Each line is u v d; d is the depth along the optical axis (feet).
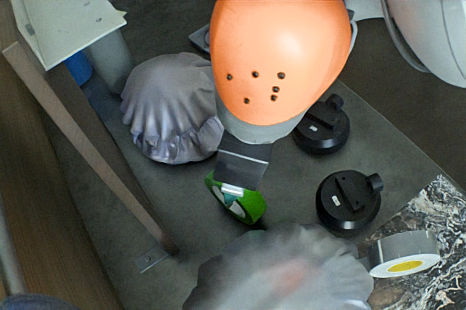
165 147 2.582
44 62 1.162
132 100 2.432
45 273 1.459
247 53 0.959
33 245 1.518
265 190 2.389
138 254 2.287
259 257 1.571
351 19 1.203
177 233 2.325
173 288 2.131
